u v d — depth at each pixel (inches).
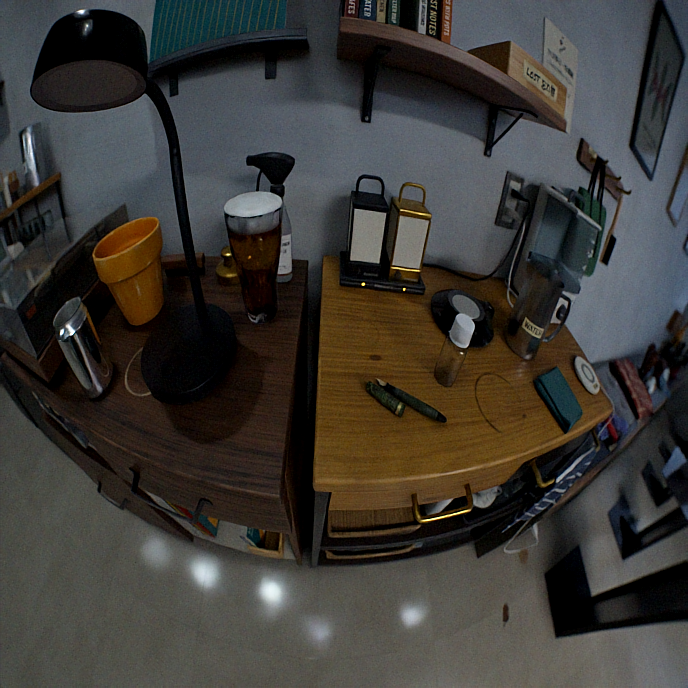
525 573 21.58
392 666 17.02
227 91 15.67
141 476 11.55
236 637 19.11
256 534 23.55
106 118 14.80
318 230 21.68
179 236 21.84
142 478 11.75
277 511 11.00
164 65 11.91
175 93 15.05
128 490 15.39
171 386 10.43
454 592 23.52
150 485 12.20
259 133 17.53
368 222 17.09
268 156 14.61
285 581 26.21
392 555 27.12
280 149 18.22
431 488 11.10
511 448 9.69
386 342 15.09
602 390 11.08
